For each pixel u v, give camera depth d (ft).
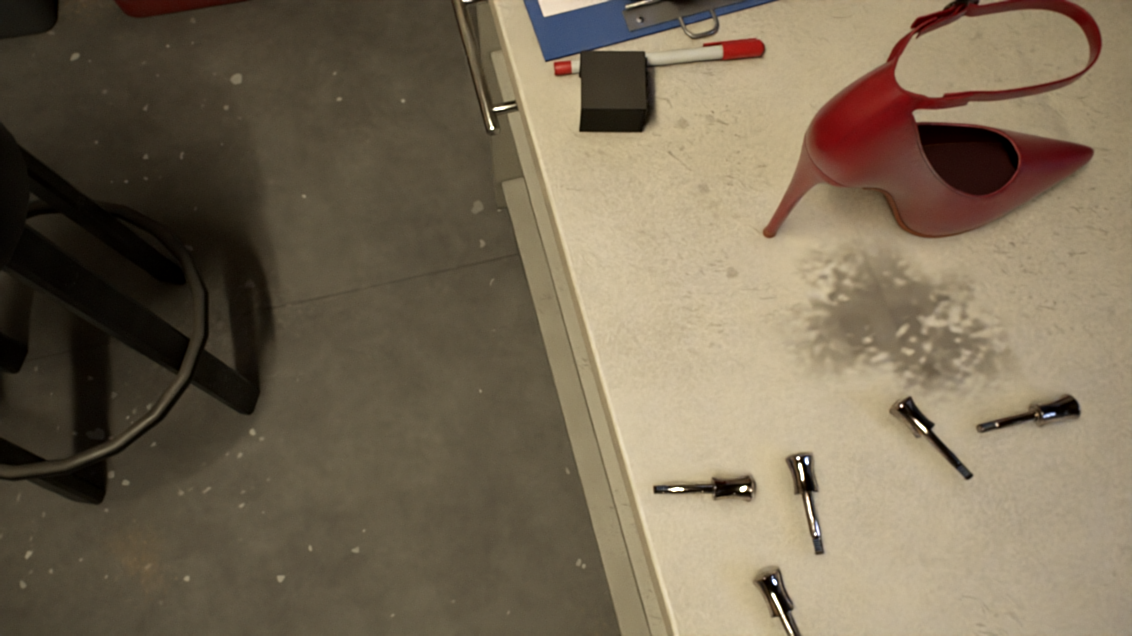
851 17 2.176
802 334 1.906
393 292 5.151
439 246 5.253
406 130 5.511
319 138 5.482
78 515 4.719
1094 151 2.059
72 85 5.574
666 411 1.846
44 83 5.574
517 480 4.795
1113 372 1.887
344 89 5.600
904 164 1.612
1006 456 1.825
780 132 2.071
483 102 2.437
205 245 5.235
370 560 4.652
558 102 2.092
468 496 4.764
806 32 2.162
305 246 5.241
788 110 2.090
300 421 4.892
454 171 5.421
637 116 2.000
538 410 4.926
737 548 1.756
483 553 4.668
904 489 1.800
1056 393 1.870
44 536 4.684
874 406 1.855
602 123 2.028
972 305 1.932
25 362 4.989
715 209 2.003
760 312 1.922
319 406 4.921
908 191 1.742
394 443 4.856
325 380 4.971
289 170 5.406
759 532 1.767
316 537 4.688
